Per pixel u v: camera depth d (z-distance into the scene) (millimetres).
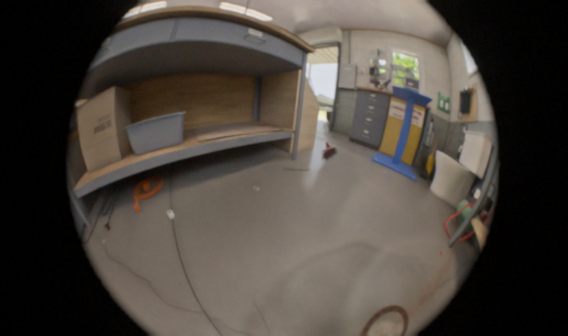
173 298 95
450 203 373
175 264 193
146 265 128
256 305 163
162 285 109
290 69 727
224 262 259
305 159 991
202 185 560
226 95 933
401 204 513
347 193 618
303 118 1024
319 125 3362
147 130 312
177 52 264
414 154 1115
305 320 127
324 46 1958
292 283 230
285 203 527
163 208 360
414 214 419
